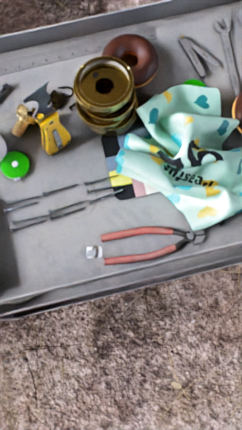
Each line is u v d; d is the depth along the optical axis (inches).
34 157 31.35
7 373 58.81
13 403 58.03
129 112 29.27
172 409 57.84
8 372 58.83
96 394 58.24
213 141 30.26
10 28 69.54
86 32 33.10
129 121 29.90
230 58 32.69
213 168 29.54
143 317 60.29
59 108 32.01
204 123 28.63
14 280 29.55
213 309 60.49
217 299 60.77
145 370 58.85
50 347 59.49
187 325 60.05
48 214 30.48
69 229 30.26
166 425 57.44
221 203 28.88
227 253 43.38
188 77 32.62
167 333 59.84
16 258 29.86
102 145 31.42
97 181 30.73
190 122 28.28
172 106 31.21
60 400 58.09
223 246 28.17
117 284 42.78
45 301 42.45
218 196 28.83
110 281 42.84
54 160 31.30
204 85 32.04
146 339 59.68
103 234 29.84
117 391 58.31
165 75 32.65
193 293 60.94
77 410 57.83
